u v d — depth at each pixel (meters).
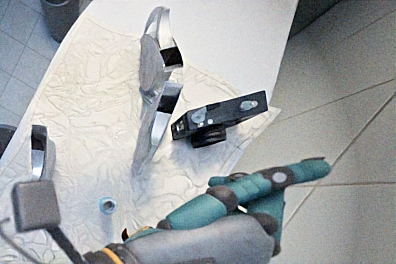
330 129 0.432
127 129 0.410
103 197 0.416
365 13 0.553
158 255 0.155
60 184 0.422
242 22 0.394
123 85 0.409
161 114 0.311
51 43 1.318
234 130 0.396
